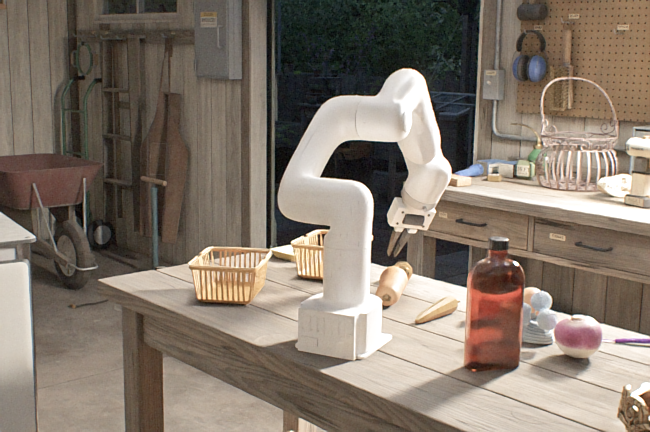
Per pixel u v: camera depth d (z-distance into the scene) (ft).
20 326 6.950
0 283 6.813
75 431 10.403
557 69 10.719
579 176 10.541
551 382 4.575
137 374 6.340
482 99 11.993
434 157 5.752
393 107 5.204
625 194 9.487
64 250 16.451
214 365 5.678
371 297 5.169
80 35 19.208
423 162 5.741
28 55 19.500
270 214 16.437
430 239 10.420
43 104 19.894
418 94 5.391
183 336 5.913
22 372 7.019
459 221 9.744
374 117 5.232
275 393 5.234
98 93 19.737
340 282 4.951
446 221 10.037
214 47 15.851
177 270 6.713
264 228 16.350
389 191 25.265
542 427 4.031
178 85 17.360
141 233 17.888
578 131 10.971
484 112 11.994
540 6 10.871
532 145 11.489
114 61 18.650
